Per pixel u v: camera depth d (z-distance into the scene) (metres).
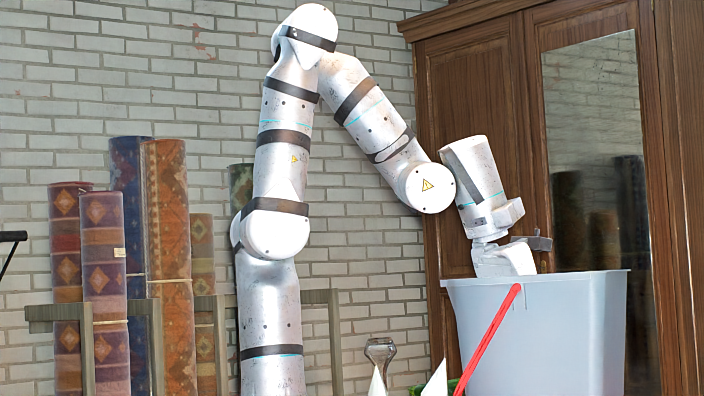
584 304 2.168
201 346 3.895
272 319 2.287
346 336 4.474
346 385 4.451
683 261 3.702
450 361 4.525
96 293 3.473
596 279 2.164
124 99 3.990
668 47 3.755
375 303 4.574
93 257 3.481
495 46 4.330
